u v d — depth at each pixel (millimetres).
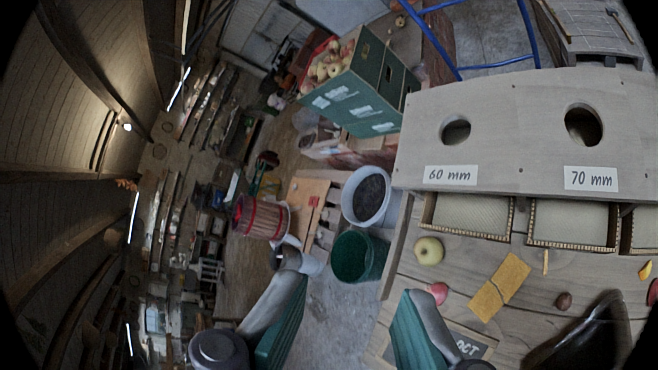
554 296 180
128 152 2826
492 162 237
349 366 1236
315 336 1615
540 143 181
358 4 1284
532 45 357
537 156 183
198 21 3027
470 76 1217
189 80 4415
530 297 218
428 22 1061
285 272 77
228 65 5015
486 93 261
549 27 460
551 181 162
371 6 1273
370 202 1269
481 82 271
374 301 1328
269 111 4435
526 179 192
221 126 4990
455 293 339
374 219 1157
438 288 338
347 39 853
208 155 4940
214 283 4908
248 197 1546
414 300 68
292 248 1789
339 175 1636
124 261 3481
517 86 216
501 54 1012
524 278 239
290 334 60
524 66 861
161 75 2988
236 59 4770
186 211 4628
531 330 188
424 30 536
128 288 3451
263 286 2628
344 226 1605
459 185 270
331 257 1339
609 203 124
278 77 3695
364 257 1518
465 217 362
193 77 4469
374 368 392
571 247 159
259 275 2814
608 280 90
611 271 90
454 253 371
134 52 1526
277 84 3991
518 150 208
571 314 135
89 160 1410
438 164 308
